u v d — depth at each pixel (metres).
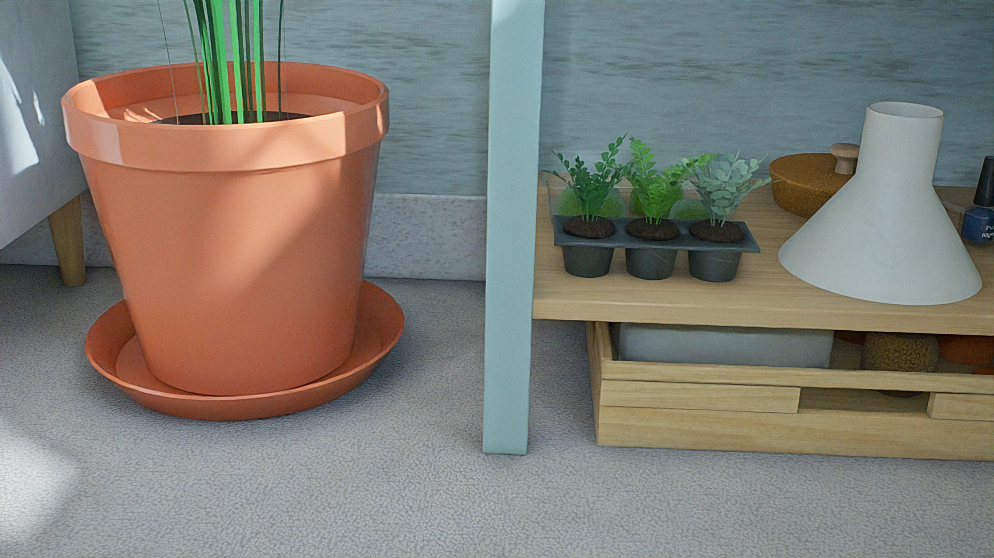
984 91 0.978
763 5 0.954
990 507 0.705
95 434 0.767
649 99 0.993
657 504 0.699
